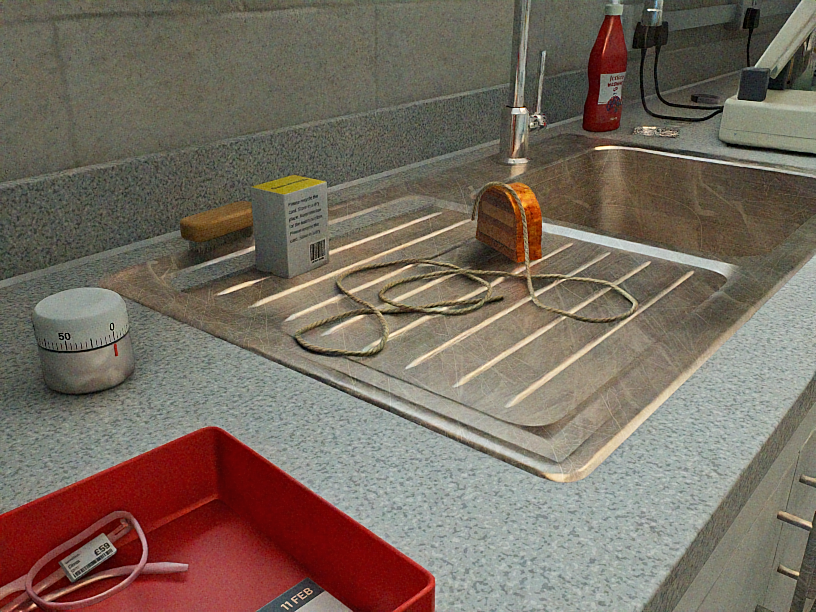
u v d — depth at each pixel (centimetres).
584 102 155.0
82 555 38.5
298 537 39.9
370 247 86.4
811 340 65.2
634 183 131.3
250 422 53.0
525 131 117.1
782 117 125.8
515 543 42.2
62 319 53.9
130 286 73.6
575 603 38.4
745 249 122.8
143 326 66.6
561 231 91.1
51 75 75.0
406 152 116.1
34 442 50.7
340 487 46.6
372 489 46.4
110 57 79.0
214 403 55.2
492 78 131.8
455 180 110.2
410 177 112.5
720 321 67.7
